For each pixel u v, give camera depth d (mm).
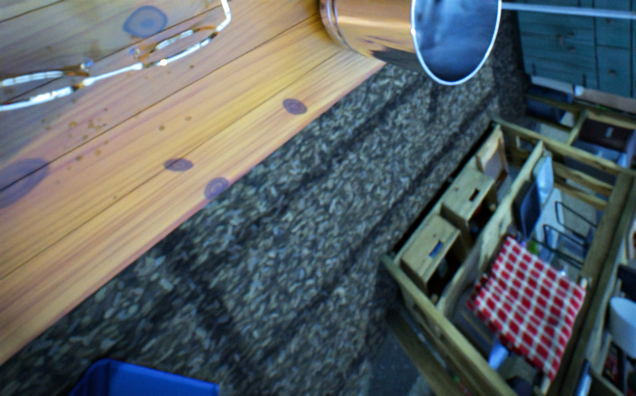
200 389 1136
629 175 1707
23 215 166
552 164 2091
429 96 1880
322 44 275
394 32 186
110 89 185
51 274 175
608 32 1924
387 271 1763
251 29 235
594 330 1242
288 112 259
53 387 900
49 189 172
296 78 262
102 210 188
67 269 179
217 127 225
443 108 1980
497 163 2301
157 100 201
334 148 1466
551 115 2613
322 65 277
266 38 243
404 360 1922
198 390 1127
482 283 1446
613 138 2090
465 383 1439
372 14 199
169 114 205
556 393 1122
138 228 199
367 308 1684
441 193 2036
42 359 880
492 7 231
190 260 1106
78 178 179
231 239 1190
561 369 1168
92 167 183
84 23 176
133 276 1001
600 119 2568
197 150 218
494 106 2385
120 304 984
